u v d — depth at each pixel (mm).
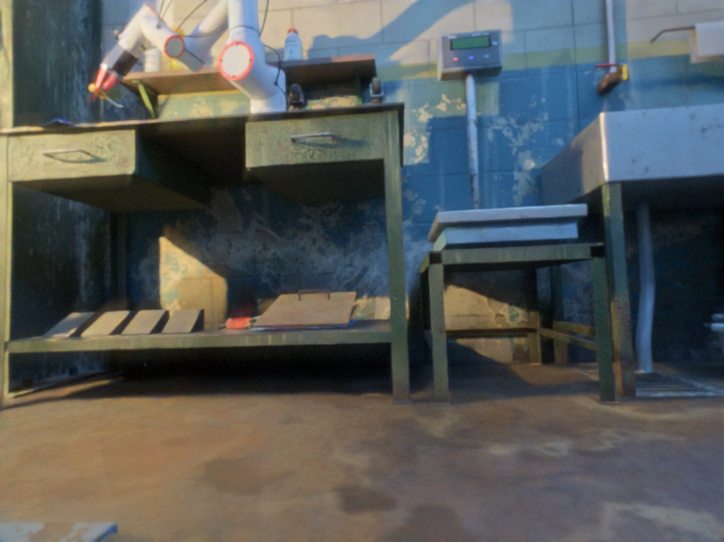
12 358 1566
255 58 1253
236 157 1600
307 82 1854
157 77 1778
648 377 1404
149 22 1418
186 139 1407
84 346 1270
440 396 1141
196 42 1498
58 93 1829
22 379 1603
